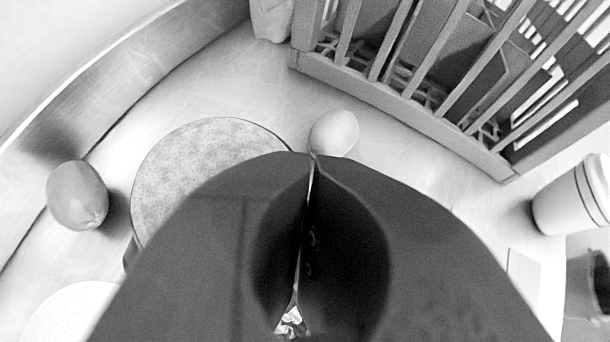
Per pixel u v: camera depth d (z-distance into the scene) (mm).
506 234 213
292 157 79
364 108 262
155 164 131
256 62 275
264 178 54
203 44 274
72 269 135
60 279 127
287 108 246
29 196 130
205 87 246
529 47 248
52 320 108
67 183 120
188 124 148
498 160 224
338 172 68
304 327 141
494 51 146
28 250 128
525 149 202
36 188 136
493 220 219
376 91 245
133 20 189
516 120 256
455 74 277
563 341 782
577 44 158
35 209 139
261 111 240
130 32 169
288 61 270
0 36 78
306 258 82
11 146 103
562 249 214
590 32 138
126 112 216
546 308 173
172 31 215
